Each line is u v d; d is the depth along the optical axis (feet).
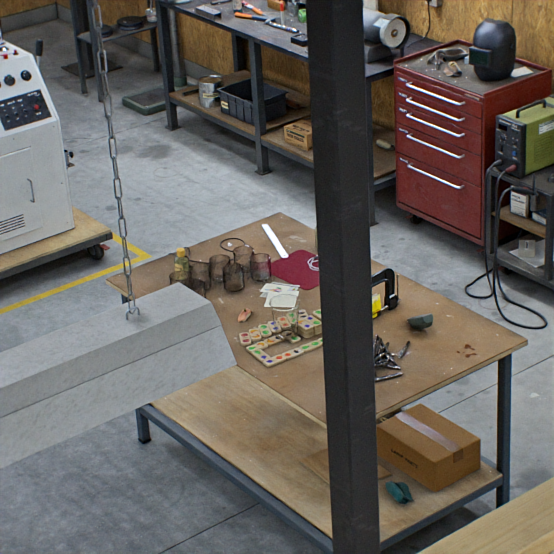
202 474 20.507
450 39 26.575
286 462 19.444
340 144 5.865
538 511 7.737
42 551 19.242
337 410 6.511
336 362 6.386
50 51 36.221
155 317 8.404
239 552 18.981
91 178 29.481
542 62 24.933
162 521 19.638
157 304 8.535
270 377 17.666
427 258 25.699
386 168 27.125
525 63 25.010
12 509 20.069
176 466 20.709
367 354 6.394
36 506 20.094
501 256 24.663
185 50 33.918
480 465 19.070
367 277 6.225
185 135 31.142
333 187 5.967
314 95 5.861
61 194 25.832
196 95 30.879
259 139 28.861
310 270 19.958
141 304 8.546
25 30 37.710
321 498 18.723
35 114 25.070
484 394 21.857
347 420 6.476
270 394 20.901
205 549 19.075
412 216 26.723
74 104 33.051
